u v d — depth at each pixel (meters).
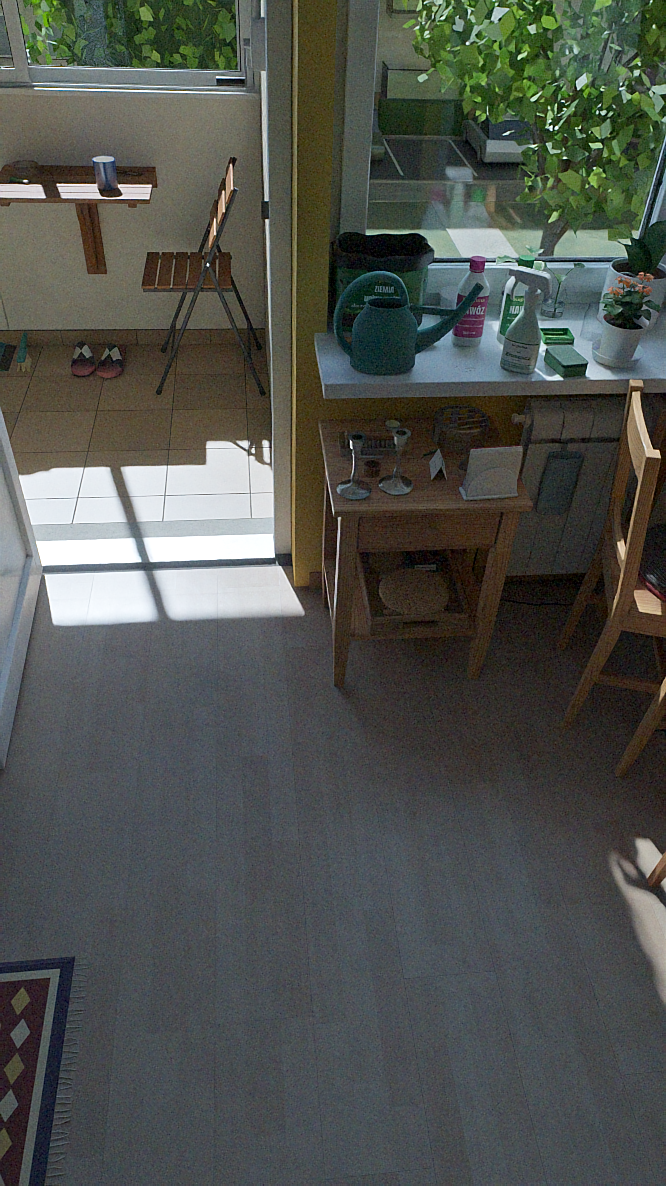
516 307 1.942
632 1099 1.548
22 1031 1.590
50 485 2.929
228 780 2.036
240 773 2.053
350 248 2.015
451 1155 1.471
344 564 1.969
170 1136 1.476
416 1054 1.590
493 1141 1.489
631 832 1.970
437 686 2.290
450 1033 1.621
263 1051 1.584
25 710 2.175
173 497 2.903
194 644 2.376
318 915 1.788
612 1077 1.574
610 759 2.127
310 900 1.813
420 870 1.876
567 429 2.144
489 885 1.855
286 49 1.761
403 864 1.885
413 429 2.107
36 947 1.716
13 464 2.298
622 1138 1.501
